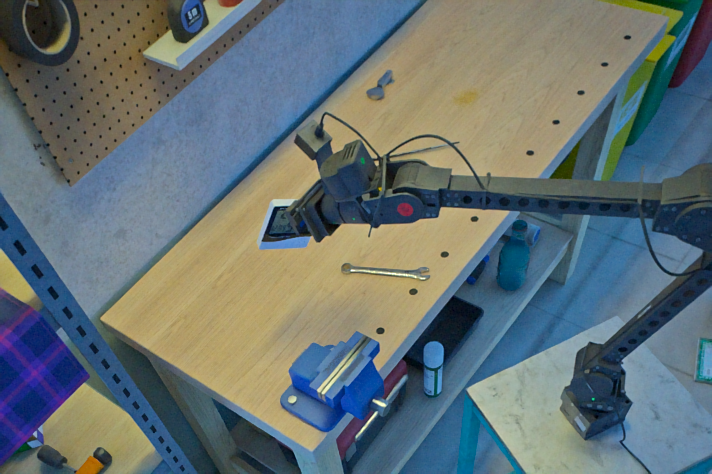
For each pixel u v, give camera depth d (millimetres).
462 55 1677
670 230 868
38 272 779
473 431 1530
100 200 1313
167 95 1289
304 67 1589
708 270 921
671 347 2217
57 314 832
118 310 1443
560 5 1713
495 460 2121
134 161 1332
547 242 2193
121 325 1420
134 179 1354
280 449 1976
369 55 1765
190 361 1345
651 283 2351
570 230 2195
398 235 1421
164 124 1345
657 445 1282
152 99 1266
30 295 826
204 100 1396
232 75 1423
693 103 2740
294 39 1516
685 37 2432
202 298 1421
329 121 1635
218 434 1884
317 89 1666
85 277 1379
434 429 2208
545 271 2140
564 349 1416
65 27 1018
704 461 1287
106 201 1326
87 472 1164
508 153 1487
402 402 1970
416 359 1975
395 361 1308
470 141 1524
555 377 1387
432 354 1793
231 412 2116
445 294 1344
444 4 1793
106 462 1185
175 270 1474
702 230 843
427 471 2140
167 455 1184
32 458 1232
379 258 1398
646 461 1271
